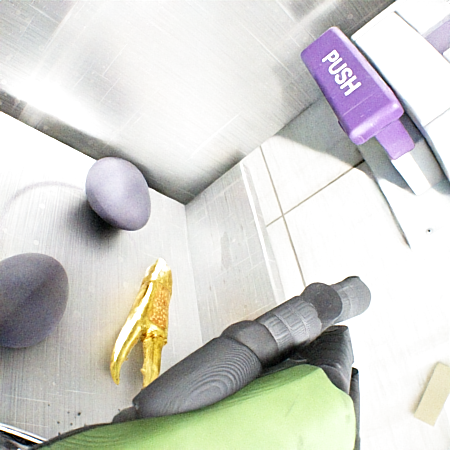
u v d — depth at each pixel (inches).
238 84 15.32
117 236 14.88
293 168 16.46
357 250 12.83
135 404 3.82
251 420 3.53
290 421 3.62
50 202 13.19
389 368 10.47
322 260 13.73
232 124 16.95
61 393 9.71
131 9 12.11
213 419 3.48
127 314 13.14
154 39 13.18
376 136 8.33
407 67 8.67
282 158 17.18
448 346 9.45
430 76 8.09
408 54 8.77
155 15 12.45
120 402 10.94
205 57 14.11
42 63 13.03
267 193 17.05
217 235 17.08
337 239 13.59
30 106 14.37
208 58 14.16
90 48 12.98
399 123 8.09
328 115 16.09
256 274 14.61
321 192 14.90
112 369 10.84
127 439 3.13
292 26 13.52
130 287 13.95
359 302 5.71
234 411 3.59
